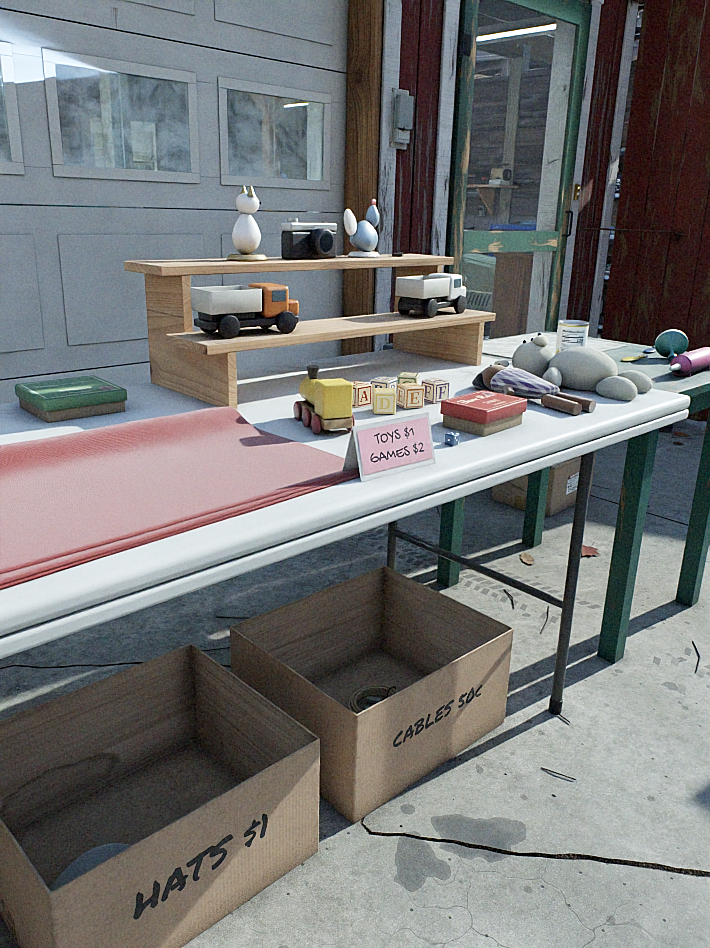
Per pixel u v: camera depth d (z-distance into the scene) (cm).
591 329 456.0
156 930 113.4
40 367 253.4
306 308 324.6
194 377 143.1
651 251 425.0
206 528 86.6
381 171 311.0
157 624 208.5
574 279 433.3
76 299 255.6
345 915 124.3
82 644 198.1
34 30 227.3
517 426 131.8
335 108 309.8
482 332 181.1
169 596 80.4
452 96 328.0
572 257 422.8
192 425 119.7
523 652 200.4
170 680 154.1
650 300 430.7
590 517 291.3
